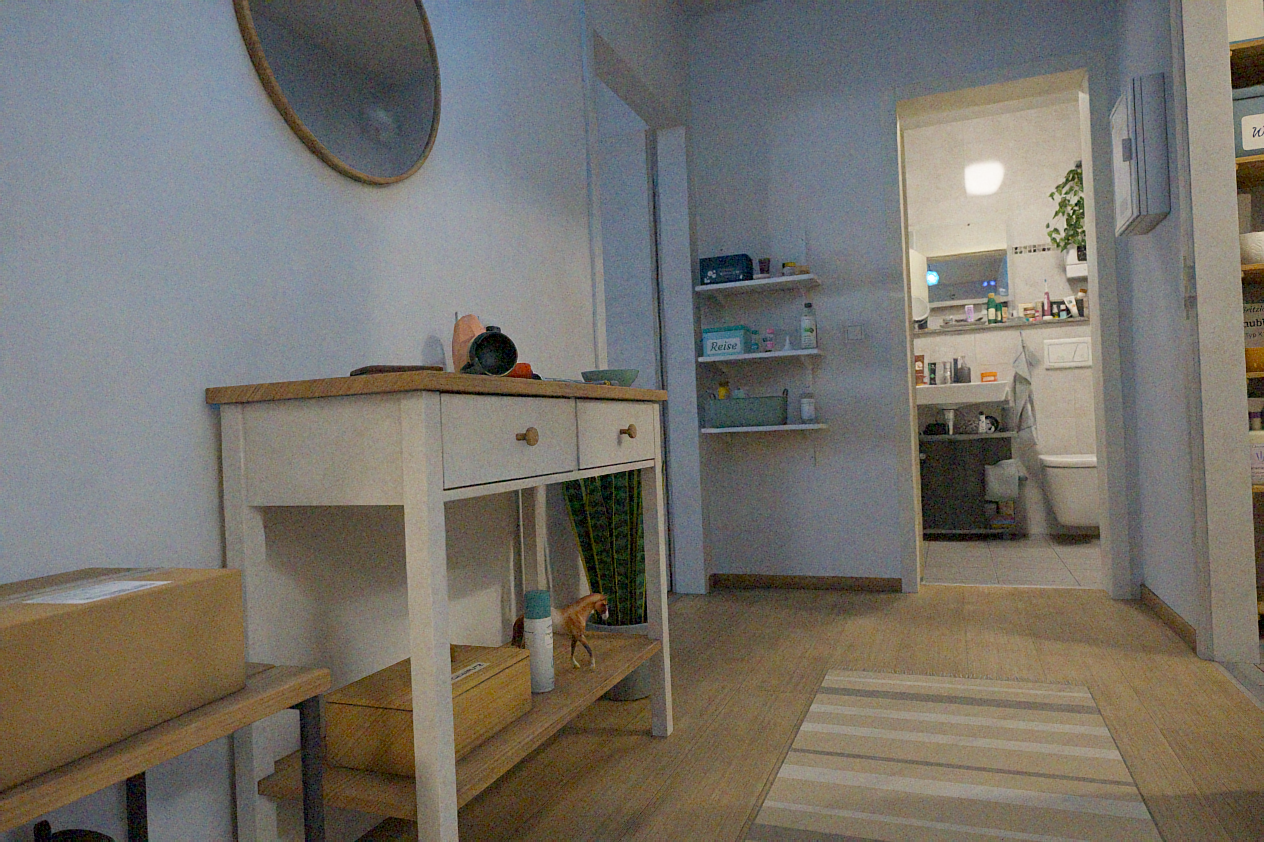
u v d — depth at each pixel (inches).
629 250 138.56
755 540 138.60
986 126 195.06
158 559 43.74
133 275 43.10
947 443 182.11
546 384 52.81
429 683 41.60
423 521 41.64
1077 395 181.13
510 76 82.20
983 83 124.30
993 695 79.84
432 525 41.86
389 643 61.09
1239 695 77.26
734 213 139.41
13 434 37.23
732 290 135.38
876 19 130.56
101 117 41.81
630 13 115.51
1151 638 97.58
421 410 41.62
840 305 133.06
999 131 194.02
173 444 44.88
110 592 29.88
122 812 41.24
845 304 132.76
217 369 47.80
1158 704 75.90
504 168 80.27
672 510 137.53
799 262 135.43
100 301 41.35
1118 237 118.45
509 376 53.14
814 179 134.40
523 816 59.29
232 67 49.75
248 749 46.16
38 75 38.94
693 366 135.36
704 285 133.34
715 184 140.59
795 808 58.32
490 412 47.59
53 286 39.19
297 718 52.35
